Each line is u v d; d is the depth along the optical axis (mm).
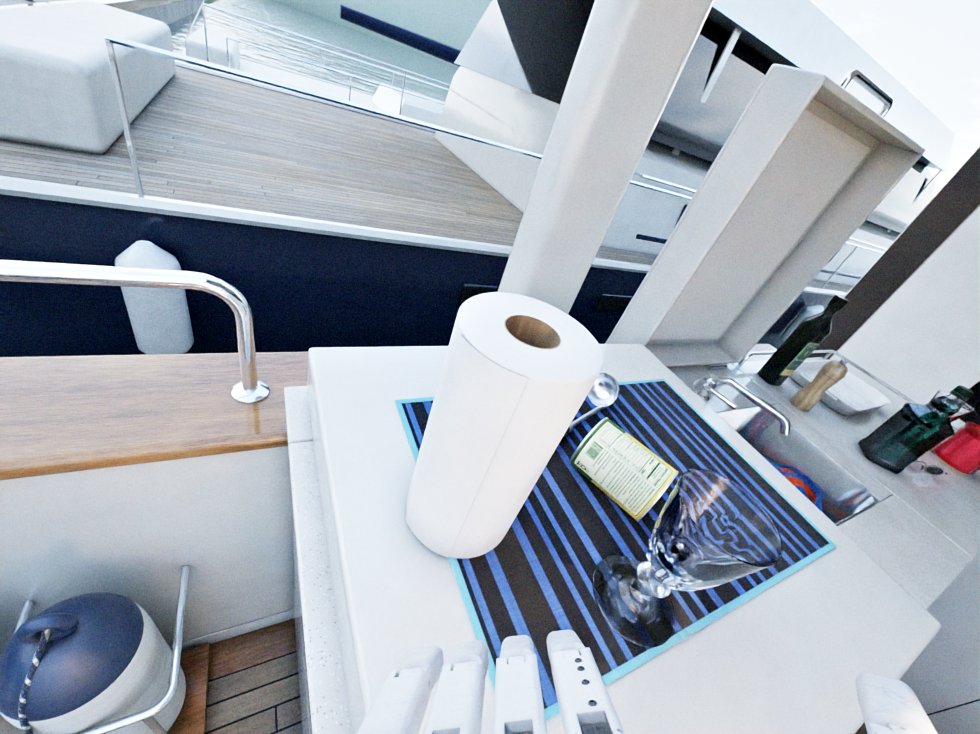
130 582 761
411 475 436
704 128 3210
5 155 1750
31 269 469
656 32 611
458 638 326
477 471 298
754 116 672
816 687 382
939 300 1306
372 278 2411
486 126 4223
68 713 548
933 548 778
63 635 543
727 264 957
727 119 3264
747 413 1026
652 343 1070
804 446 978
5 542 591
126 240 1825
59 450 537
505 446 281
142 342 1929
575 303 3271
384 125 5005
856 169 909
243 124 3214
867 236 5551
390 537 376
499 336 269
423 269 2506
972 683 1271
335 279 2328
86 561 681
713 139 3310
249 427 654
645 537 461
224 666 1009
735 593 437
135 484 619
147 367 686
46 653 533
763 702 357
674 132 3103
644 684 340
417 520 367
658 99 686
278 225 1998
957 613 1296
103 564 702
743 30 2790
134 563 732
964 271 1255
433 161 4202
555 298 899
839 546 551
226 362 748
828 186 907
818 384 1052
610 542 442
